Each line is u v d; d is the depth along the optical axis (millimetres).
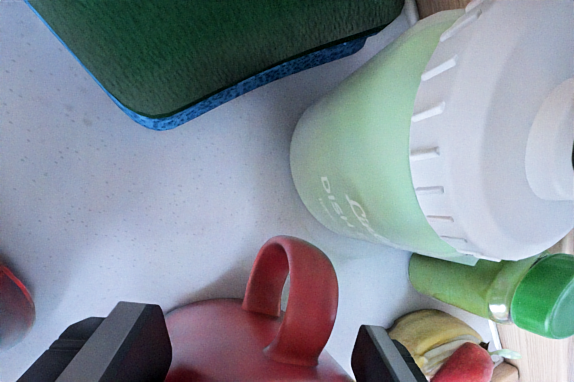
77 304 116
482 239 69
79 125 92
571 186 60
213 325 106
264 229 132
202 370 78
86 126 93
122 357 55
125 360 55
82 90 89
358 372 100
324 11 83
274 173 122
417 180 65
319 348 90
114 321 62
